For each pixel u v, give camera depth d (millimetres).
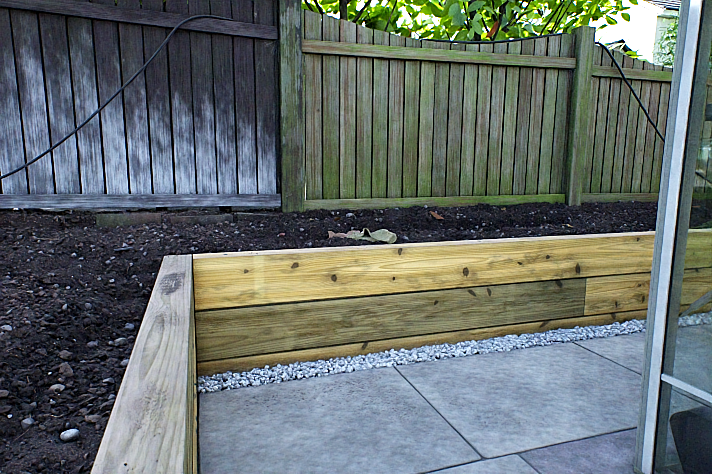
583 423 1523
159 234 2215
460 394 1700
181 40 2388
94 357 1123
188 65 2413
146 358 842
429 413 1568
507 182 3139
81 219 2308
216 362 1811
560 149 3239
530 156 3169
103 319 1462
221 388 1723
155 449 575
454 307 2127
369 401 1643
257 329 1845
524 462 1319
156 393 714
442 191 2989
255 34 2477
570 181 3244
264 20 2503
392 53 2733
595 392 1733
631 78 3324
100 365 1084
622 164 3433
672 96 1146
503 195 3122
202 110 2464
